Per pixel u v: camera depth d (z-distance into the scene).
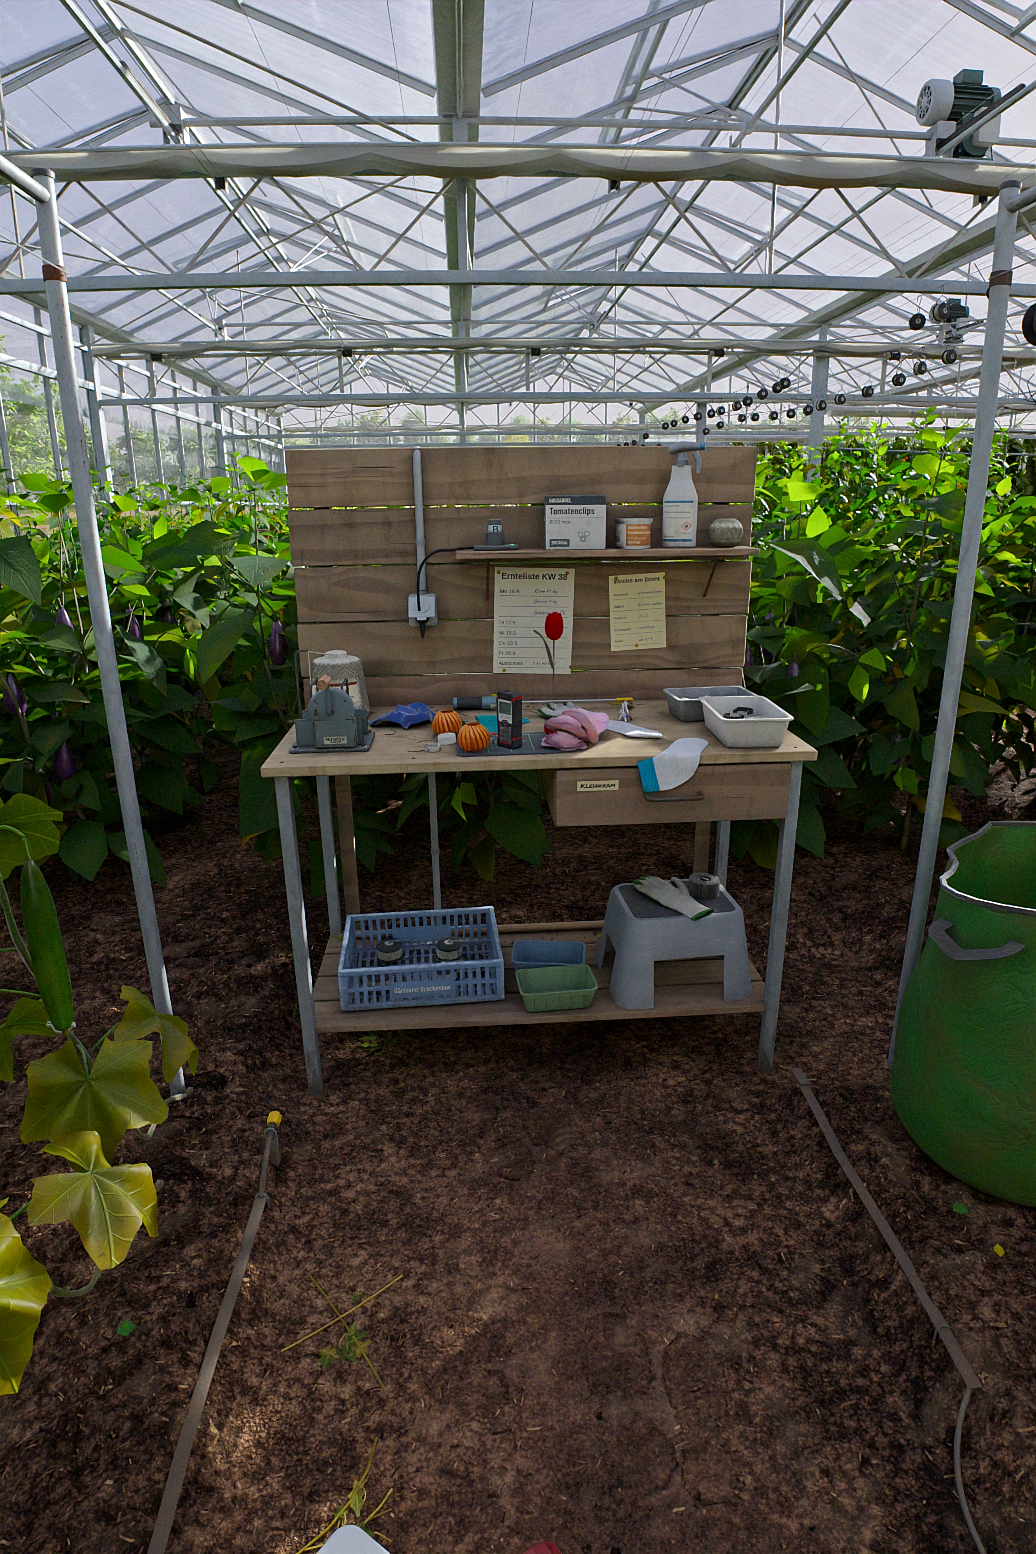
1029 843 1.739
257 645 4.217
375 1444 1.260
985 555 2.868
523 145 3.181
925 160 3.278
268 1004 2.306
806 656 2.954
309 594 2.191
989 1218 1.534
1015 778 3.750
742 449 2.151
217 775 4.020
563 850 3.265
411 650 2.252
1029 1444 1.168
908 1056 1.664
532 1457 1.243
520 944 2.267
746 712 2.041
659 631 2.279
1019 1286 1.401
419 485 2.109
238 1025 2.218
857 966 2.601
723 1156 1.846
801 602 2.845
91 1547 1.052
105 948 2.577
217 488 3.911
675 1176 1.792
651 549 2.088
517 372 12.391
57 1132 1.181
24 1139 1.207
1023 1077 1.449
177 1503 1.136
